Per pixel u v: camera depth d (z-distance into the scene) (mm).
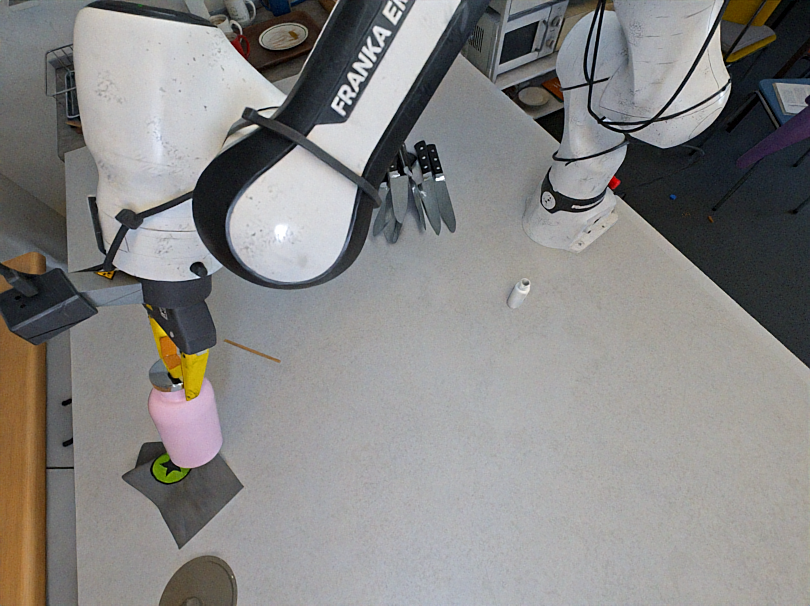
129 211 222
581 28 489
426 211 825
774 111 1564
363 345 679
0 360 708
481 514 538
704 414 585
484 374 638
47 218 1653
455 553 517
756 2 1552
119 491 583
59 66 1315
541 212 717
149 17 180
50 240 1606
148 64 187
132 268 255
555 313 686
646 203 1915
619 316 675
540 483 553
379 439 597
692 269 717
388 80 165
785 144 1441
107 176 223
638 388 611
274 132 162
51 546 601
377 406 623
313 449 596
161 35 184
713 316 664
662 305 681
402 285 737
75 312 244
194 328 307
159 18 182
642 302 686
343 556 524
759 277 1667
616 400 604
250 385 655
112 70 185
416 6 155
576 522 526
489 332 676
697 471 547
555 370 634
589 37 443
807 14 2668
